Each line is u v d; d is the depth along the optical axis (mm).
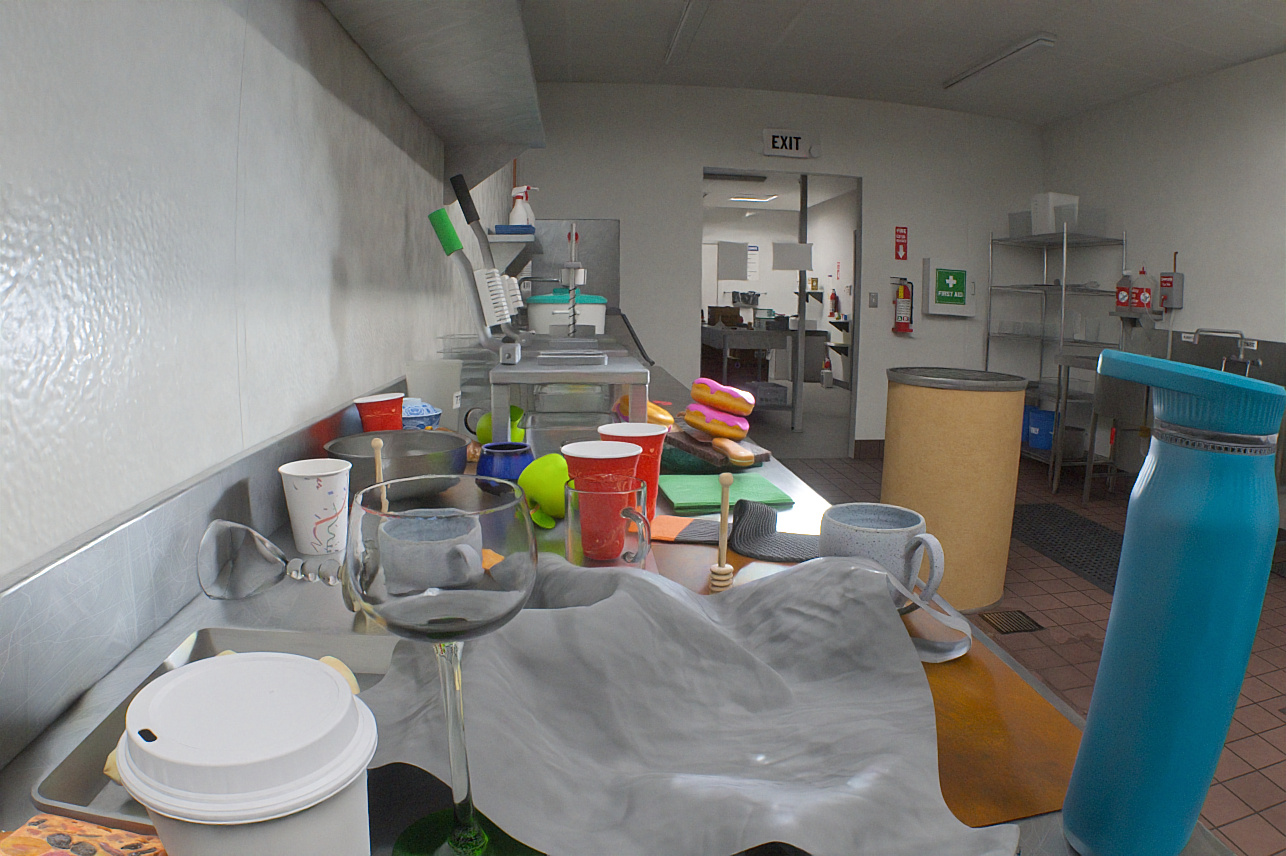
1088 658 2367
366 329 1320
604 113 5226
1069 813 320
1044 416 5115
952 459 2743
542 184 5283
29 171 397
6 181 374
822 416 7963
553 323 3084
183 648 480
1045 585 3083
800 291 6745
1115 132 4529
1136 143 4319
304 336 997
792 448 6202
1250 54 3055
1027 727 435
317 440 990
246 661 259
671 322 5522
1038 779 379
